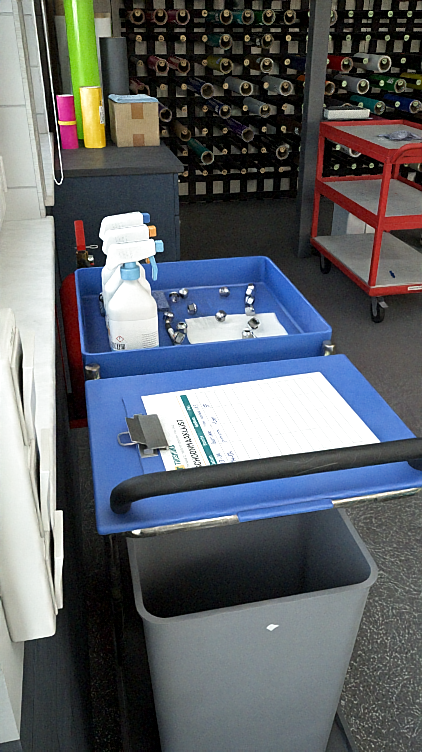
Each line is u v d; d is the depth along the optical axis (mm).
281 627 951
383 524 2062
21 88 1413
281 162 5612
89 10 2605
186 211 5390
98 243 2428
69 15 2601
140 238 1133
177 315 1367
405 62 5033
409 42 5353
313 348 1147
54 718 720
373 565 973
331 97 5411
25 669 544
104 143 2657
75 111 2797
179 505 759
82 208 2351
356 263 3606
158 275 1465
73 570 1359
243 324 1326
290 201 5695
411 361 3043
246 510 759
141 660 1466
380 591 1821
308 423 907
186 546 1198
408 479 804
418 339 3252
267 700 1049
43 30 4771
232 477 698
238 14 4549
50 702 698
